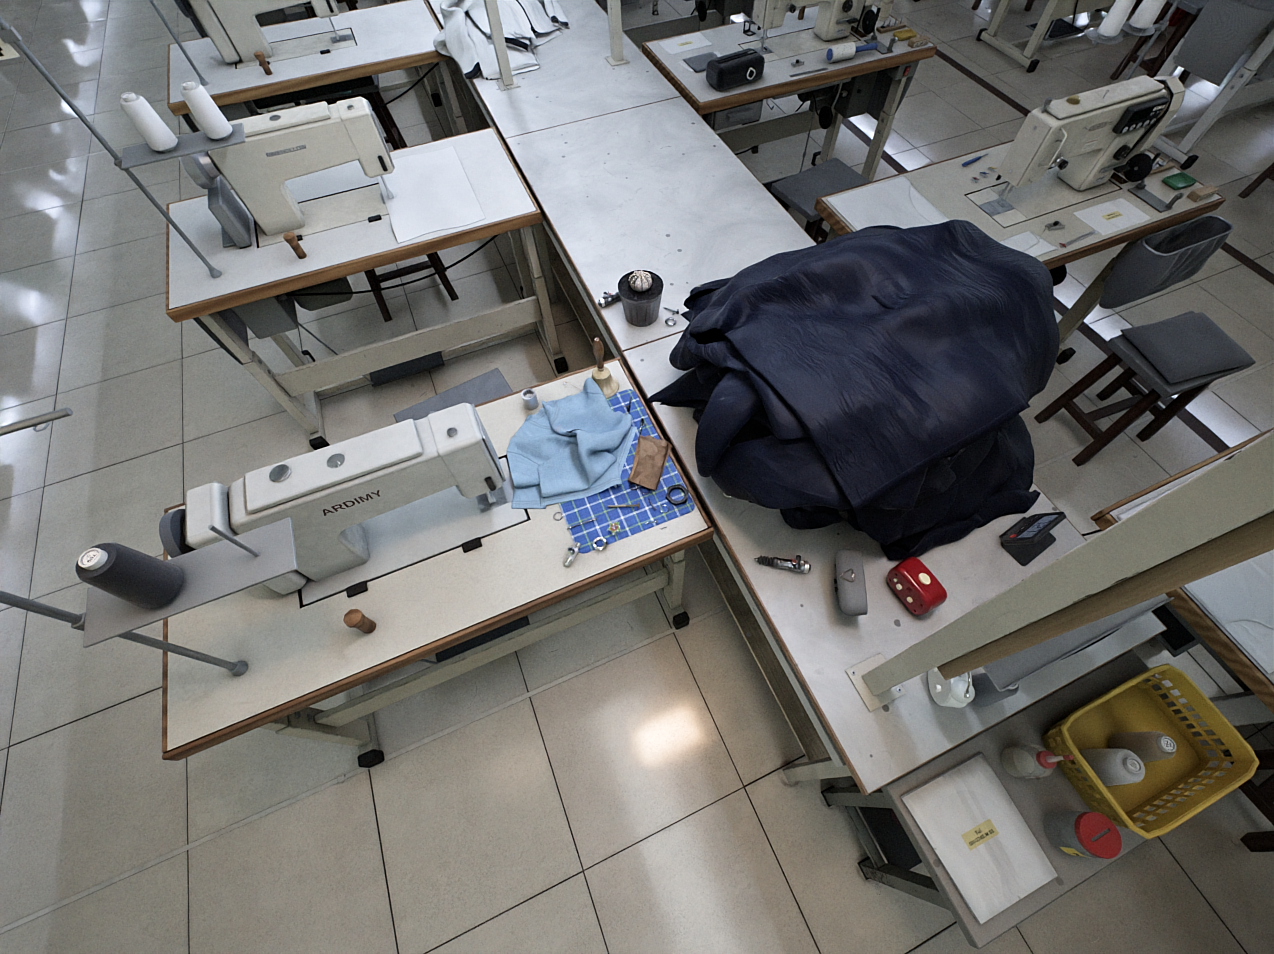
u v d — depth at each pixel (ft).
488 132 6.426
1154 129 5.449
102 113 11.432
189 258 5.353
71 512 6.754
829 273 3.300
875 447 2.935
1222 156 10.292
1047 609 1.791
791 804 5.142
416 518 3.919
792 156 10.423
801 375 3.014
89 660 5.861
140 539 6.563
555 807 5.147
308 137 4.997
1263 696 3.353
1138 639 3.449
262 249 5.411
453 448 3.181
